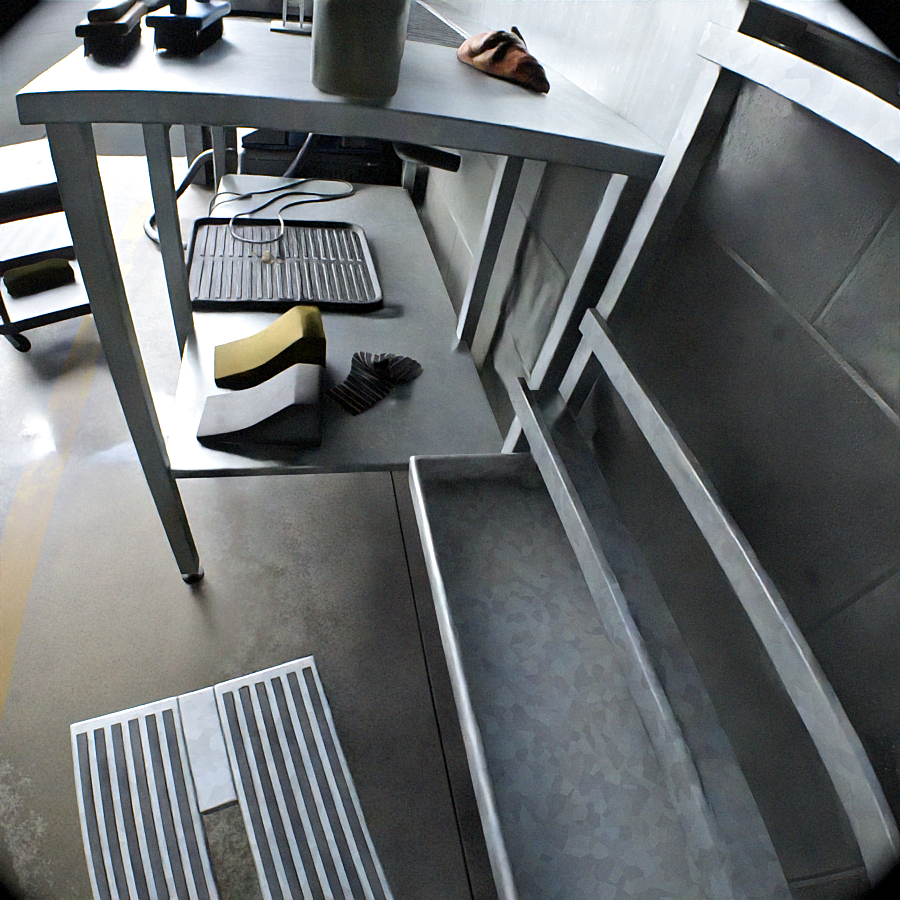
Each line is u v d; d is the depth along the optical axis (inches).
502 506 31.78
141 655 35.73
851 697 15.70
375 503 48.37
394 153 84.01
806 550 17.58
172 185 31.82
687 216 22.54
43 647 34.47
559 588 28.69
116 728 22.44
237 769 22.56
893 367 14.37
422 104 19.21
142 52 19.33
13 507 40.92
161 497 32.06
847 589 16.02
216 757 22.74
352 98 18.22
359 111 17.91
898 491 14.35
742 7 14.69
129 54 18.94
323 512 46.68
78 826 28.02
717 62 15.63
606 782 22.37
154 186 31.27
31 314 52.17
